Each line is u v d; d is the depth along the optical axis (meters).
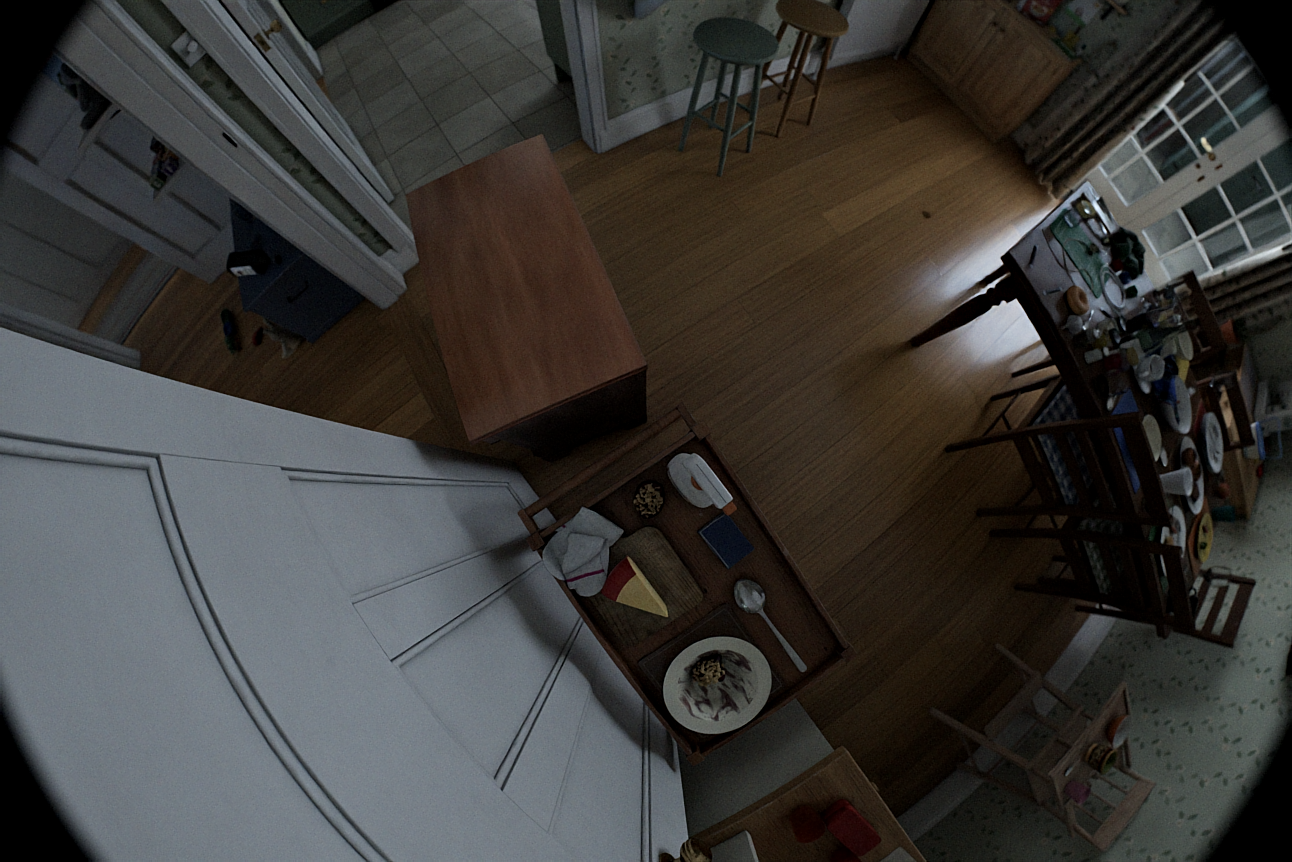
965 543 1.511
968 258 1.710
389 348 1.618
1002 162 1.833
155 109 0.389
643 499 0.799
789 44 1.605
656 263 1.672
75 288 1.472
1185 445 0.800
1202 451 0.807
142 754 0.093
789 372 1.610
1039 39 1.111
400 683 0.353
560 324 0.837
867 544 1.514
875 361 1.621
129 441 0.196
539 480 1.545
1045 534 1.200
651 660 0.766
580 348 0.829
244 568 0.265
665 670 0.763
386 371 1.603
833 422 1.582
